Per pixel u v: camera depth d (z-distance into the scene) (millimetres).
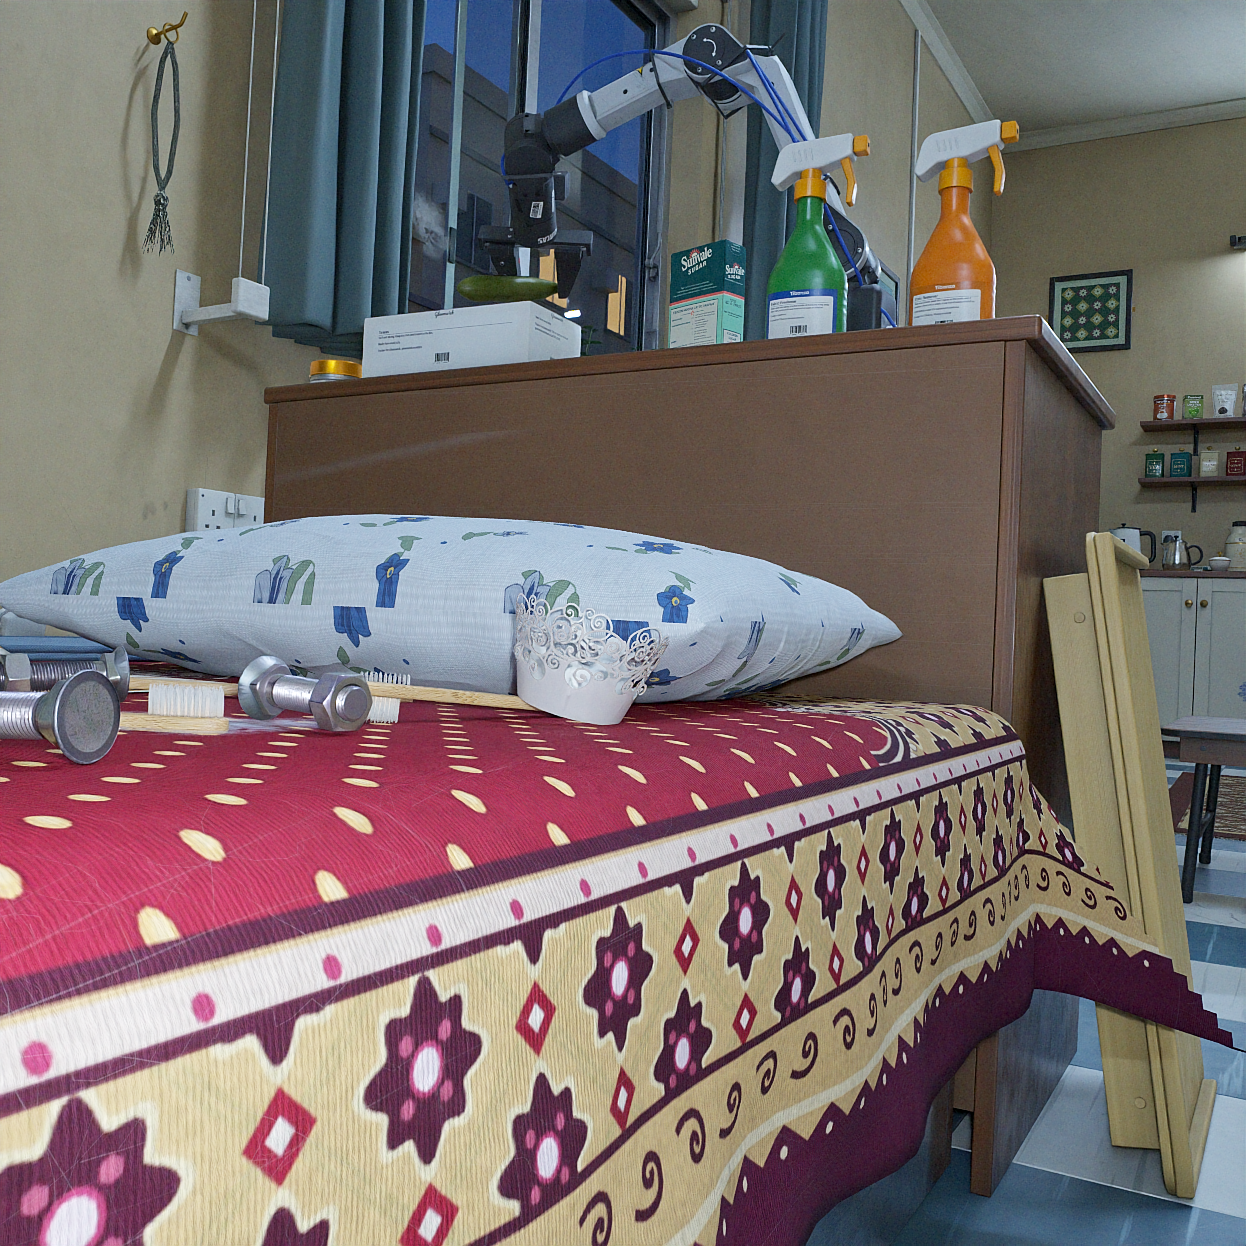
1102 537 1039
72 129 1667
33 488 1636
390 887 292
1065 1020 1287
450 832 326
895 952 633
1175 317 5878
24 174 1607
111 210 1727
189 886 248
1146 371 5939
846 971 544
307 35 1852
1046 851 929
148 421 1796
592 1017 354
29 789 292
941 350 1036
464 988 302
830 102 4232
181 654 861
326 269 1851
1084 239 6109
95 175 1702
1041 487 1074
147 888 241
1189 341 5843
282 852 277
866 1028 554
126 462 1765
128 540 1773
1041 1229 940
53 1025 207
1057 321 6157
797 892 499
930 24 5126
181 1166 224
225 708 575
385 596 726
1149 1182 1031
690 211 3376
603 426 1209
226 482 1930
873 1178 573
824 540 1085
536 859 345
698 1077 421
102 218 1715
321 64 1819
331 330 1893
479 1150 302
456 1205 293
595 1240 345
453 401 1308
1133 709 1023
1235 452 5608
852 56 4417
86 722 338
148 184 1781
